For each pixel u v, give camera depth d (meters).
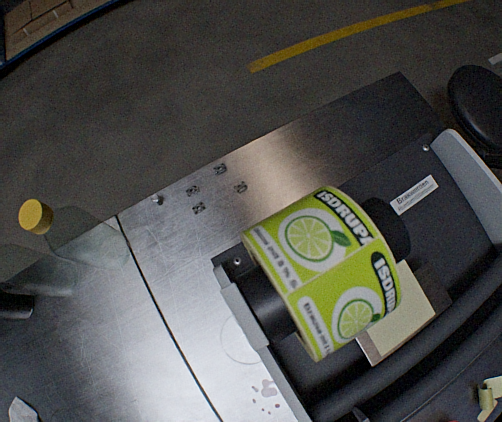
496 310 0.315
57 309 0.408
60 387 0.370
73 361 0.383
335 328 0.192
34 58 1.734
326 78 1.533
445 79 1.525
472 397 0.335
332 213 0.211
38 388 0.368
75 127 1.514
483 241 0.398
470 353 0.294
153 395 0.368
